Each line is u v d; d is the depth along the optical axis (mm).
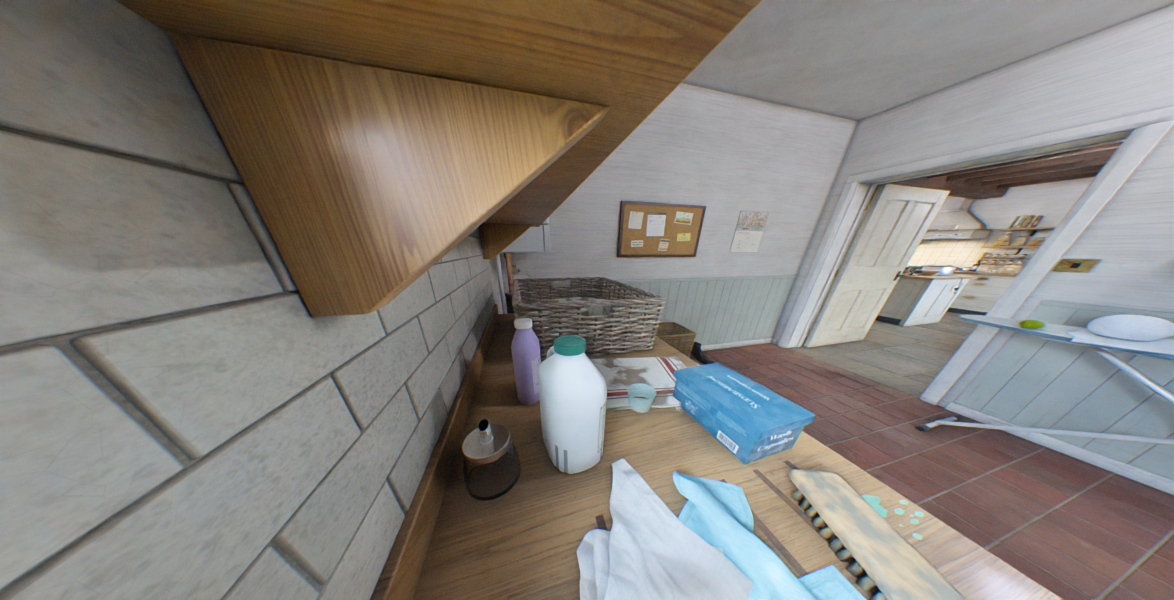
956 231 3919
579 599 219
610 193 1579
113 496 77
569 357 302
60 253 72
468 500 304
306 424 143
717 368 493
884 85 1430
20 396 64
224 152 115
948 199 4096
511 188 151
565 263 1693
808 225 2120
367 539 183
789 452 381
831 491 283
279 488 125
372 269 150
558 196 407
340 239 139
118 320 81
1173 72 957
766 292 2318
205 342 102
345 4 87
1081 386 1168
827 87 1452
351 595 164
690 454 376
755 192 1851
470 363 552
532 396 479
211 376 103
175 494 89
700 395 424
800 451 383
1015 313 1311
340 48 106
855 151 1857
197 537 94
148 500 83
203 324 102
